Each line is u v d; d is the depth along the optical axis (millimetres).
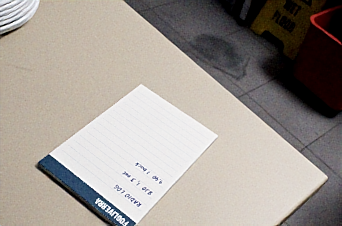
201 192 404
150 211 380
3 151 393
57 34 517
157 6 1925
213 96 497
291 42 1823
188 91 495
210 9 1994
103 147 411
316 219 1316
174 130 443
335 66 1508
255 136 467
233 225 387
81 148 405
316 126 1597
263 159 447
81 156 399
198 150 432
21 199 364
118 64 502
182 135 441
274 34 1870
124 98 460
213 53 1772
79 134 416
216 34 1869
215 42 1826
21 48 488
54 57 489
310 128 1583
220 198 404
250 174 430
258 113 1583
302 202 424
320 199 1371
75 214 365
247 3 1874
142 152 416
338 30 1755
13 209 357
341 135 1590
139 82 489
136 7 1888
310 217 1316
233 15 1998
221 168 428
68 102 448
